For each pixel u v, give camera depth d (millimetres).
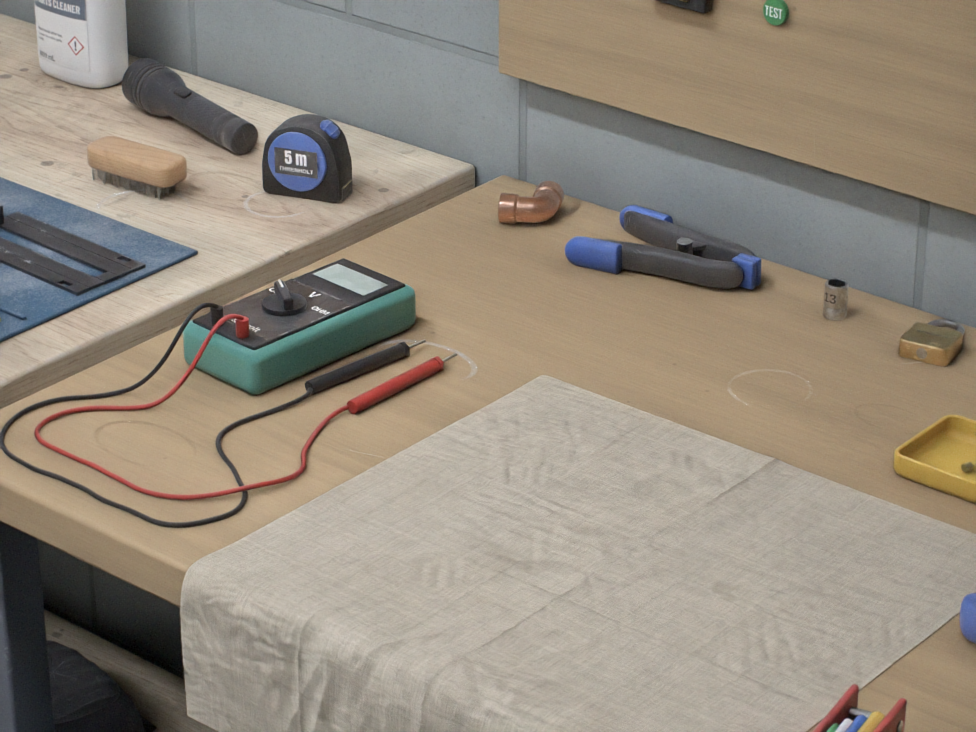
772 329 2191
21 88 2649
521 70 2384
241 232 2352
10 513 1976
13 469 1986
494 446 2017
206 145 2522
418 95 2504
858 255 2250
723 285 2245
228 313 2125
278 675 1826
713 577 1857
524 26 2365
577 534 1906
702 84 2264
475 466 1990
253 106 2607
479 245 2330
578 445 2018
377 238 2342
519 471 1984
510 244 2332
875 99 2159
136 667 2963
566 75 2354
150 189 2433
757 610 1819
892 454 2010
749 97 2238
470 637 1789
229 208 2397
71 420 2052
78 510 1934
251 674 1844
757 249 2315
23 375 2123
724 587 1845
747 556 1881
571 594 1835
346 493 1955
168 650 3035
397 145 2523
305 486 1966
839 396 2090
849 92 2173
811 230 2272
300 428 2043
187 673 1889
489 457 2002
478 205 2403
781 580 1852
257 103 2613
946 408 2074
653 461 1997
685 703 1723
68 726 2770
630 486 1965
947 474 1949
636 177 2373
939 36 2101
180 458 2002
